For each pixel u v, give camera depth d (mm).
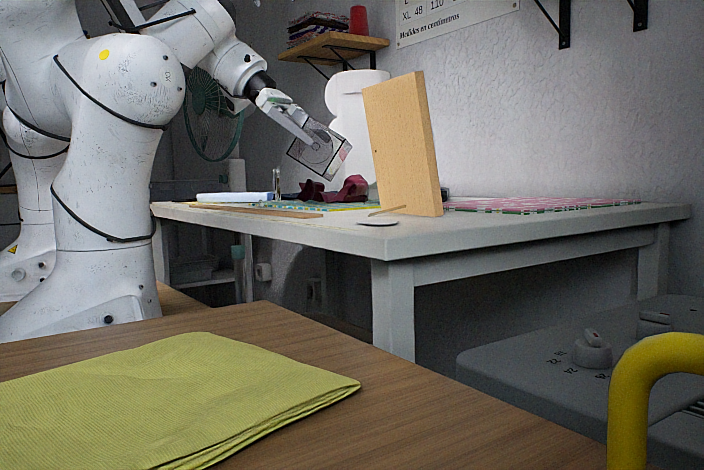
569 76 1058
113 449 237
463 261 639
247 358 326
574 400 377
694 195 888
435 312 1448
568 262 1095
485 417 268
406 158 779
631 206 849
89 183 609
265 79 931
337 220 741
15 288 1028
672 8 891
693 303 632
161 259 1485
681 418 346
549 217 697
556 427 256
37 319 586
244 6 2306
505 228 631
